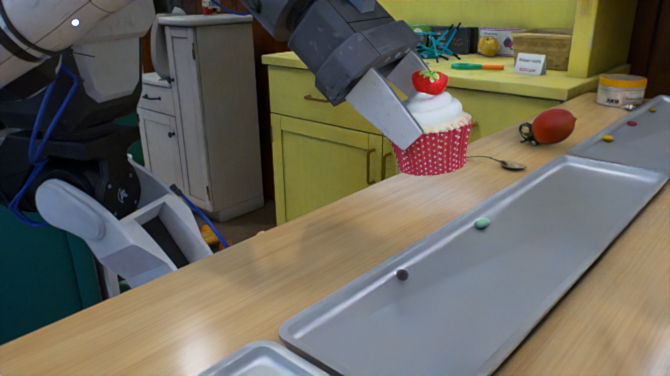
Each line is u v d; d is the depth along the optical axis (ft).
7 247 4.527
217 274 1.654
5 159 3.042
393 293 1.514
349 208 2.130
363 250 1.790
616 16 4.768
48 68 1.669
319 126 6.147
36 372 1.241
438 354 1.261
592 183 2.321
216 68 8.228
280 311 1.460
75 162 3.041
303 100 6.212
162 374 1.228
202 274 1.655
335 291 1.454
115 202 3.049
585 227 1.905
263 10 1.357
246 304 1.495
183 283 1.606
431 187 2.339
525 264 1.660
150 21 2.966
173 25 8.036
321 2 1.272
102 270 5.263
